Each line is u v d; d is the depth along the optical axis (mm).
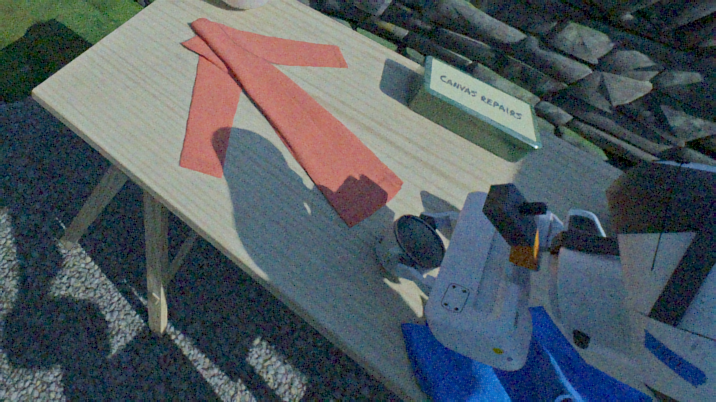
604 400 447
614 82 1174
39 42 1749
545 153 758
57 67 1664
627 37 1131
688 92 1103
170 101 684
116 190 778
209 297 1145
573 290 368
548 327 519
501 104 747
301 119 696
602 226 658
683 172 292
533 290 556
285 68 800
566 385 412
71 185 1311
